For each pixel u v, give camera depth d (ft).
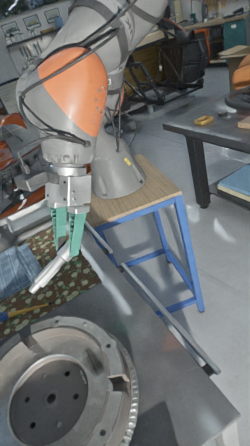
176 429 1.345
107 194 3.757
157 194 3.543
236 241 6.128
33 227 3.279
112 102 3.216
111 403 1.324
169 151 10.812
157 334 1.770
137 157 4.628
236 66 11.741
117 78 2.849
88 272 2.400
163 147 11.274
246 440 3.433
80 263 2.523
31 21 23.965
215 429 1.303
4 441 1.401
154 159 10.612
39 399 1.562
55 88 1.484
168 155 10.552
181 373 1.543
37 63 1.717
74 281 2.360
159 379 1.550
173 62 13.786
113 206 3.608
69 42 1.747
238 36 16.822
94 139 1.700
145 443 1.335
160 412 1.421
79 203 1.785
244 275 5.369
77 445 1.301
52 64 1.483
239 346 4.350
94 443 1.213
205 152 9.909
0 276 2.654
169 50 13.587
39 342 1.823
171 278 5.817
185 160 9.845
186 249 4.029
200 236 6.574
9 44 23.433
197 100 15.021
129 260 6.601
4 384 1.652
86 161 1.711
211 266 5.772
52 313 2.151
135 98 13.330
